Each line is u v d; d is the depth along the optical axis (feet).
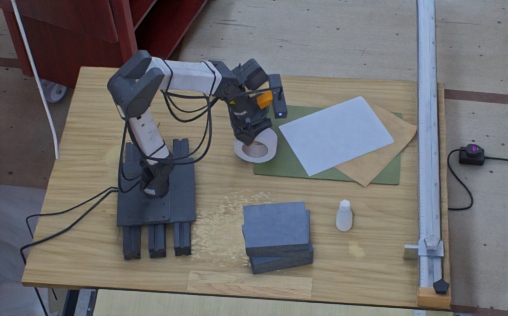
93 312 7.742
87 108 9.039
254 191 8.388
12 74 12.612
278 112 7.874
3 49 12.896
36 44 11.481
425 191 8.152
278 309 7.679
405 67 12.433
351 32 12.851
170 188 8.248
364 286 7.777
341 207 7.905
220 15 13.138
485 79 12.258
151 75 7.074
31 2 10.430
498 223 10.933
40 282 7.911
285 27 12.953
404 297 7.703
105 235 8.167
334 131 8.733
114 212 8.307
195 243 8.085
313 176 8.446
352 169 8.472
